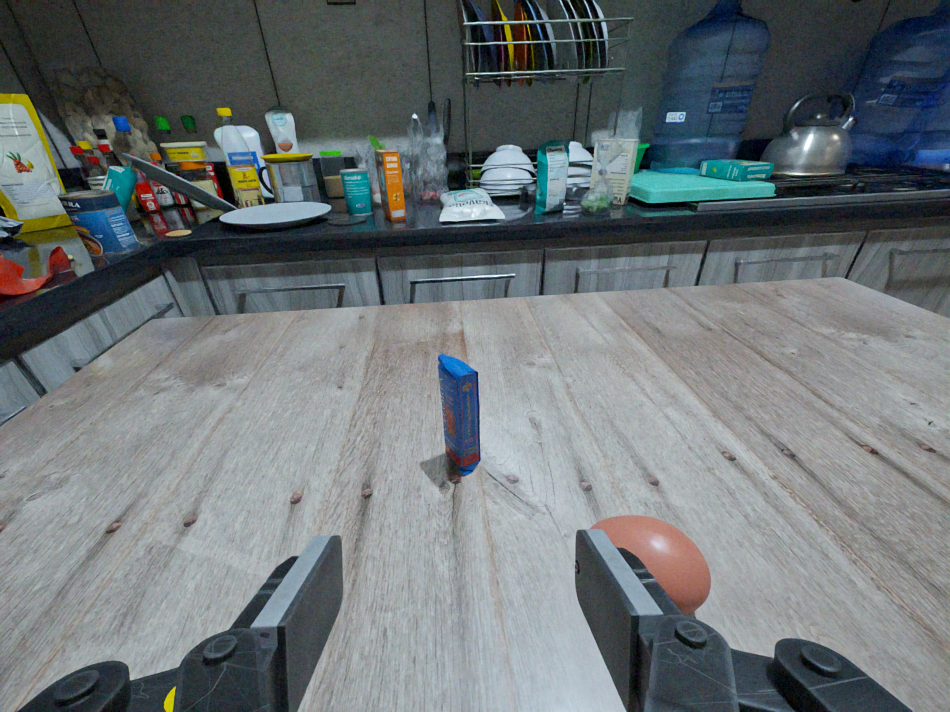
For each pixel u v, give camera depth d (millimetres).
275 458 409
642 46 1315
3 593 299
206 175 1337
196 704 61
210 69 1259
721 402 465
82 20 1181
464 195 1032
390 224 996
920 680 238
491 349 587
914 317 631
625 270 1032
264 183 1219
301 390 511
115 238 820
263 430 447
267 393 508
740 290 746
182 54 1235
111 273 774
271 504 360
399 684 243
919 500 344
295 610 83
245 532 336
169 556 320
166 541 331
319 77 1290
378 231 945
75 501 370
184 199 1307
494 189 1235
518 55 1202
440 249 1018
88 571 311
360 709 233
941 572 291
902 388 477
